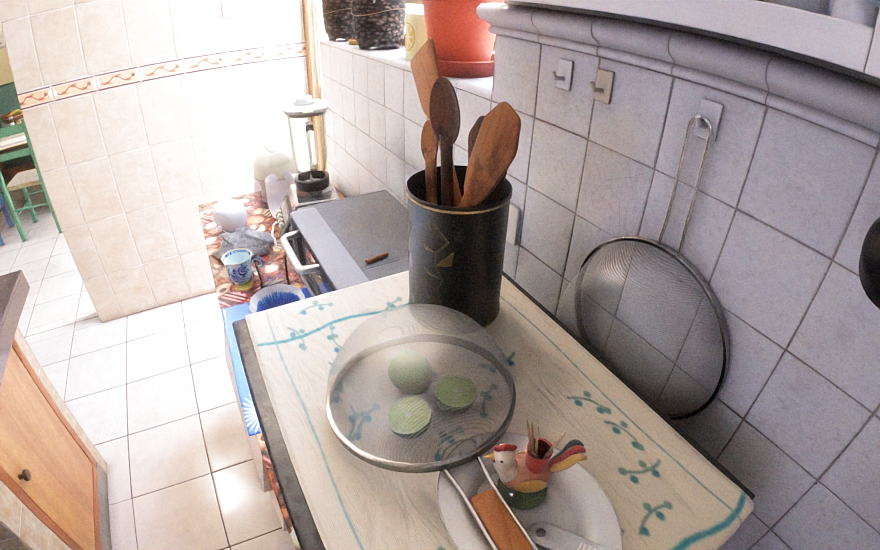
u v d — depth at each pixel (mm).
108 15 1566
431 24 803
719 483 374
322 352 523
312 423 437
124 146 1870
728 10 288
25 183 2742
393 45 1155
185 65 1844
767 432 442
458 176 563
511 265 824
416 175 536
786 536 429
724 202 439
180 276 2321
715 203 447
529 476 345
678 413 558
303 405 456
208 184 2172
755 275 424
